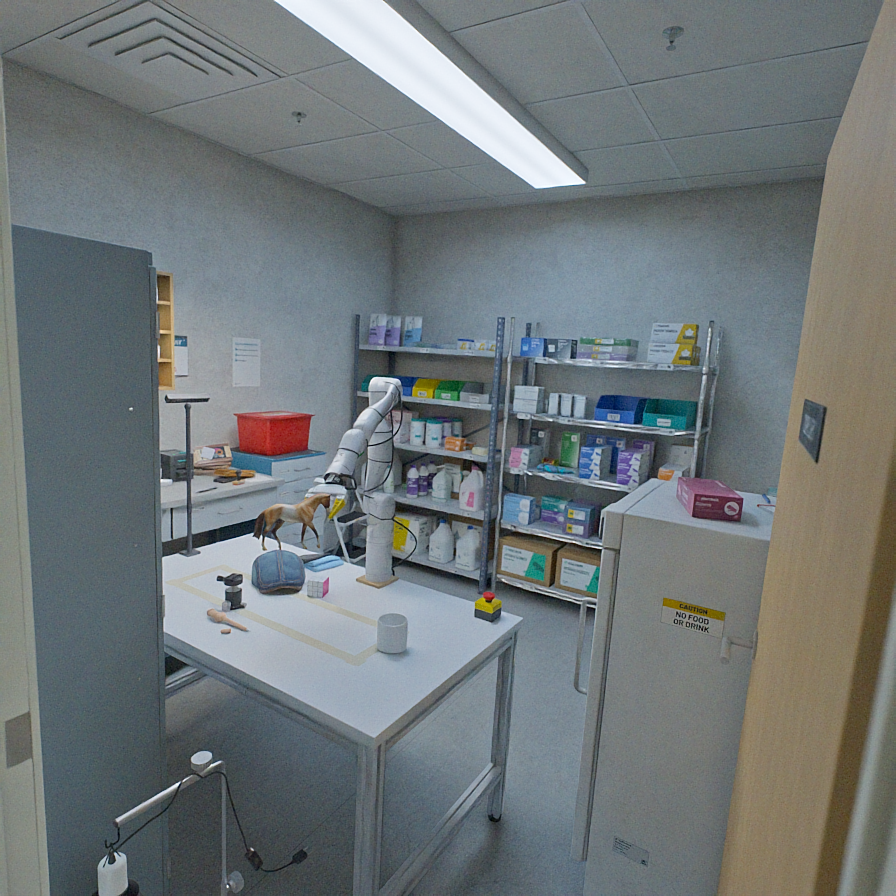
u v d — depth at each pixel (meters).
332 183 3.837
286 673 1.527
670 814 1.570
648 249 3.663
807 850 0.467
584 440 4.009
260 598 1.972
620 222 3.733
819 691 0.508
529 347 3.670
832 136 2.629
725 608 1.443
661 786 1.574
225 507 2.853
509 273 4.165
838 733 0.417
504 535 4.410
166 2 1.896
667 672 1.534
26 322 1.110
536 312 4.091
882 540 0.385
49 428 1.169
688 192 3.511
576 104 2.462
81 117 2.616
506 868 1.849
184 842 1.874
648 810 1.601
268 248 3.594
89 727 1.320
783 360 3.348
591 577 3.629
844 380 0.604
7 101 2.377
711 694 1.482
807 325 1.129
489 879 1.806
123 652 1.367
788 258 3.283
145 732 1.445
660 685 1.547
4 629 0.857
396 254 4.648
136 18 1.987
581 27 1.900
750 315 3.410
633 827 1.628
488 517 3.903
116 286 1.244
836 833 0.418
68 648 1.257
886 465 0.387
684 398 3.646
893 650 0.265
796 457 0.989
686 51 2.004
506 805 2.111
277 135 3.031
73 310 1.178
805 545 0.726
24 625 0.881
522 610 3.778
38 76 2.457
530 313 4.115
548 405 3.840
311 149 3.212
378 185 3.823
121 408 1.288
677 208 3.552
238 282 3.440
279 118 2.805
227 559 2.312
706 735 1.499
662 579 1.515
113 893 1.073
